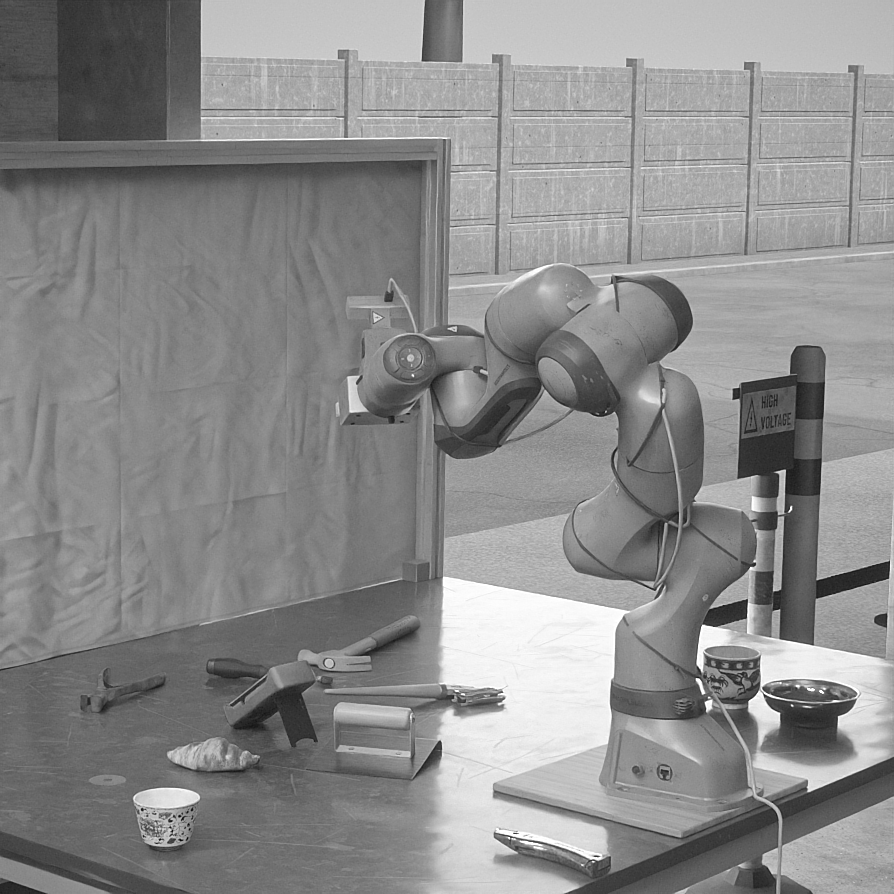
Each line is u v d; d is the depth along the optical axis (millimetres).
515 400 3172
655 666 3156
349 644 4030
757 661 3649
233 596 4212
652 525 3133
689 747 3134
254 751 3381
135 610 4031
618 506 3096
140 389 3985
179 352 4047
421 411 4535
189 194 4025
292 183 4212
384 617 4237
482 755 3383
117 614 3998
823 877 5653
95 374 3905
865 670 3917
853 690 3608
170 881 2830
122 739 3429
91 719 3532
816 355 7635
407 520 4562
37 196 3767
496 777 3278
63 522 3892
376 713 3314
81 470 3906
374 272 4411
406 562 4546
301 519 4327
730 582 3159
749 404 5242
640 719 3167
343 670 3840
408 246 4476
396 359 3252
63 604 3912
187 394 4074
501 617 4254
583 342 2929
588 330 2942
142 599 4041
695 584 3136
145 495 4020
